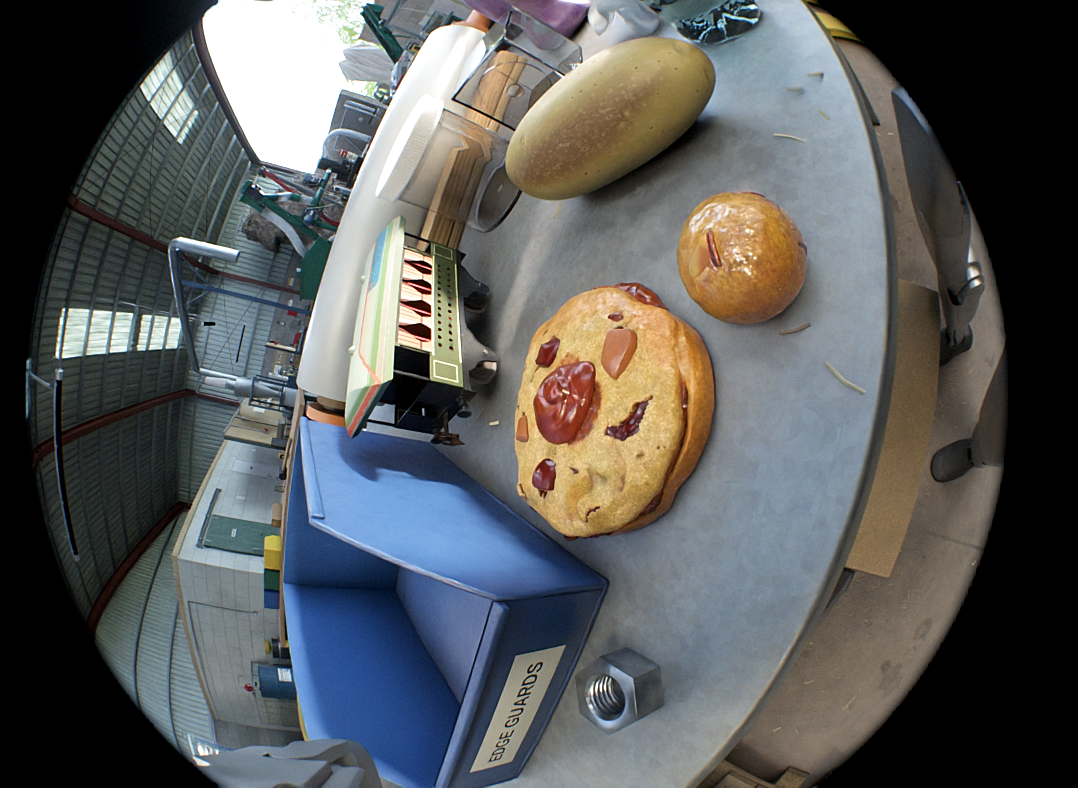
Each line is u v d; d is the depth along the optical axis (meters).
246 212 12.345
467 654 0.216
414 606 0.293
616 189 0.194
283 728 5.201
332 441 0.244
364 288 0.247
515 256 0.273
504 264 0.284
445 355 0.225
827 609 0.421
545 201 0.254
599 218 0.202
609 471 0.135
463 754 0.127
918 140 0.126
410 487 0.204
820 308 0.100
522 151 0.179
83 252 3.934
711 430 0.128
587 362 0.151
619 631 0.139
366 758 0.063
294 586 0.280
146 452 9.444
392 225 0.258
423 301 0.256
